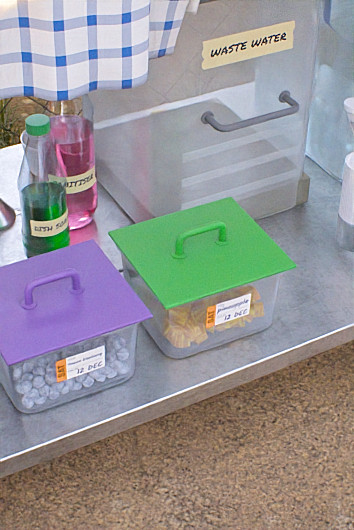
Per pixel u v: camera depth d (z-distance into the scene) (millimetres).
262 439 1484
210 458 1456
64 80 849
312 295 1419
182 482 1421
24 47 839
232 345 1340
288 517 1375
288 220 1552
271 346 1340
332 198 1598
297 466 1445
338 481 1424
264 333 1359
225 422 1509
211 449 1469
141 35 862
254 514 1379
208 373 1300
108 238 1513
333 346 1378
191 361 1317
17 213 1556
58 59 838
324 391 1560
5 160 1670
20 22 825
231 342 1345
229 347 1337
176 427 1501
